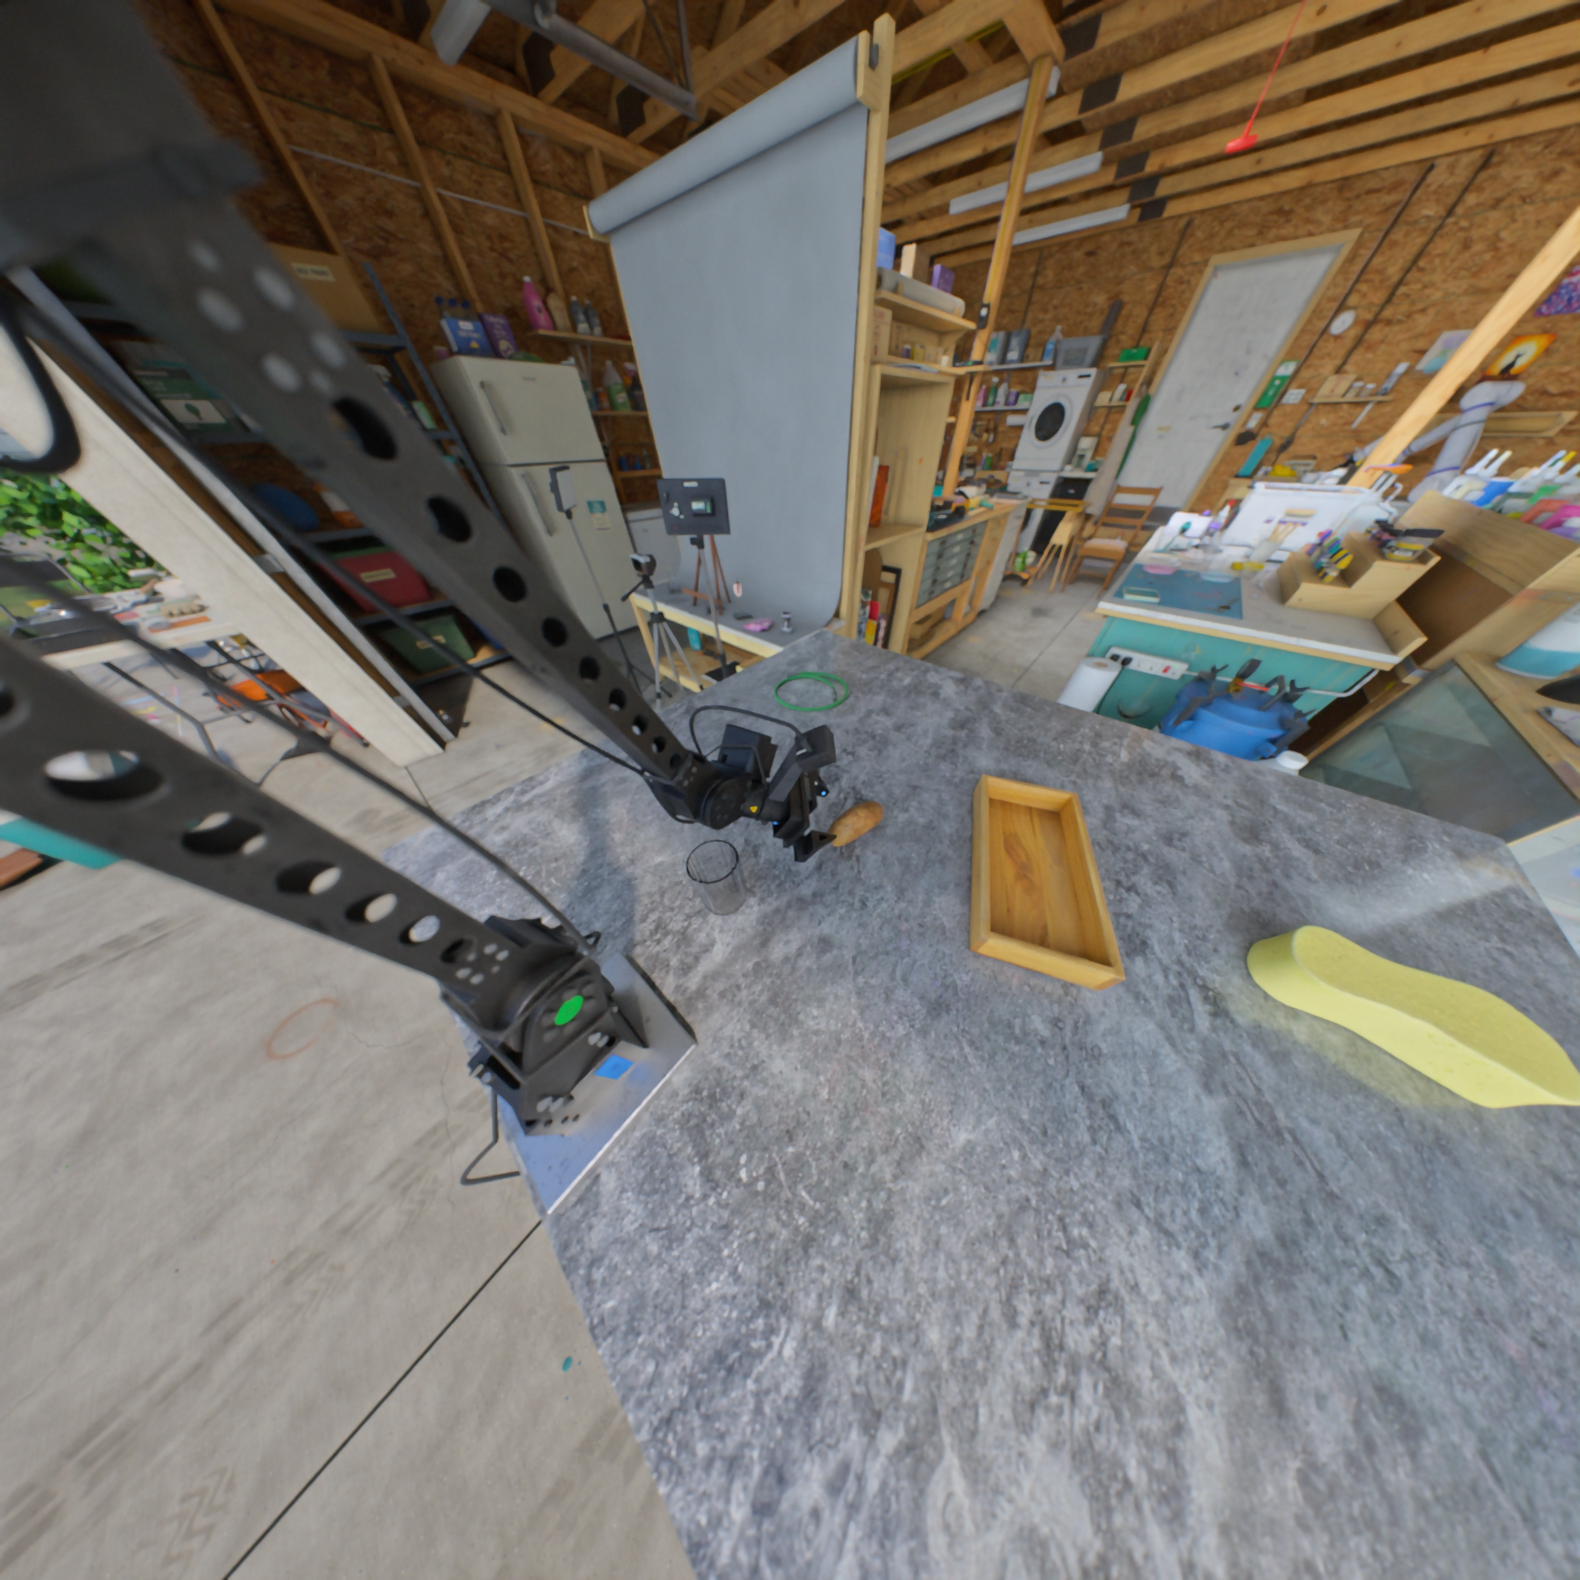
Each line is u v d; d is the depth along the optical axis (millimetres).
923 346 2027
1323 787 649
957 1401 243
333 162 1855
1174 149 2696
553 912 224
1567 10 2329
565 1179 305
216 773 115
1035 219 3547
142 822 107
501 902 505
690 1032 394
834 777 680
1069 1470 227
